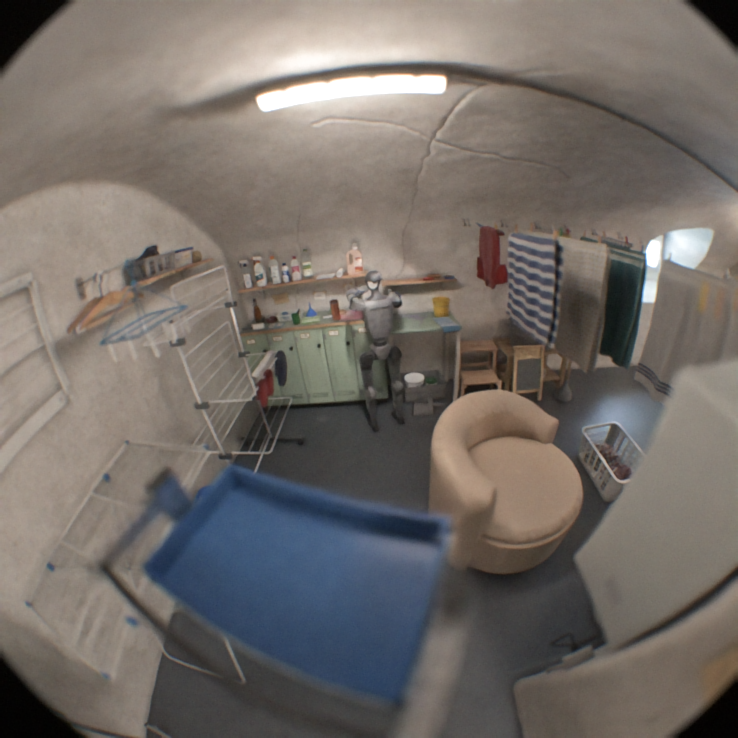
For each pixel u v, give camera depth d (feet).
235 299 8.243
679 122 1.307
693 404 0.965
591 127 2.759
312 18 0.940
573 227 6.980
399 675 0.989
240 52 1.203
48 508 1.720
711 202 3.379
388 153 4.509
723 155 1.234
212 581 1.522
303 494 2.141
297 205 6.068
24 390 1.726
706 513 0.725
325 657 1.106
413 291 8.810
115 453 3.303
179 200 4.707
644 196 4.680
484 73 1.983
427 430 7.997
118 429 3.475
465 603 0.986
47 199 1.716
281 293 8.694
